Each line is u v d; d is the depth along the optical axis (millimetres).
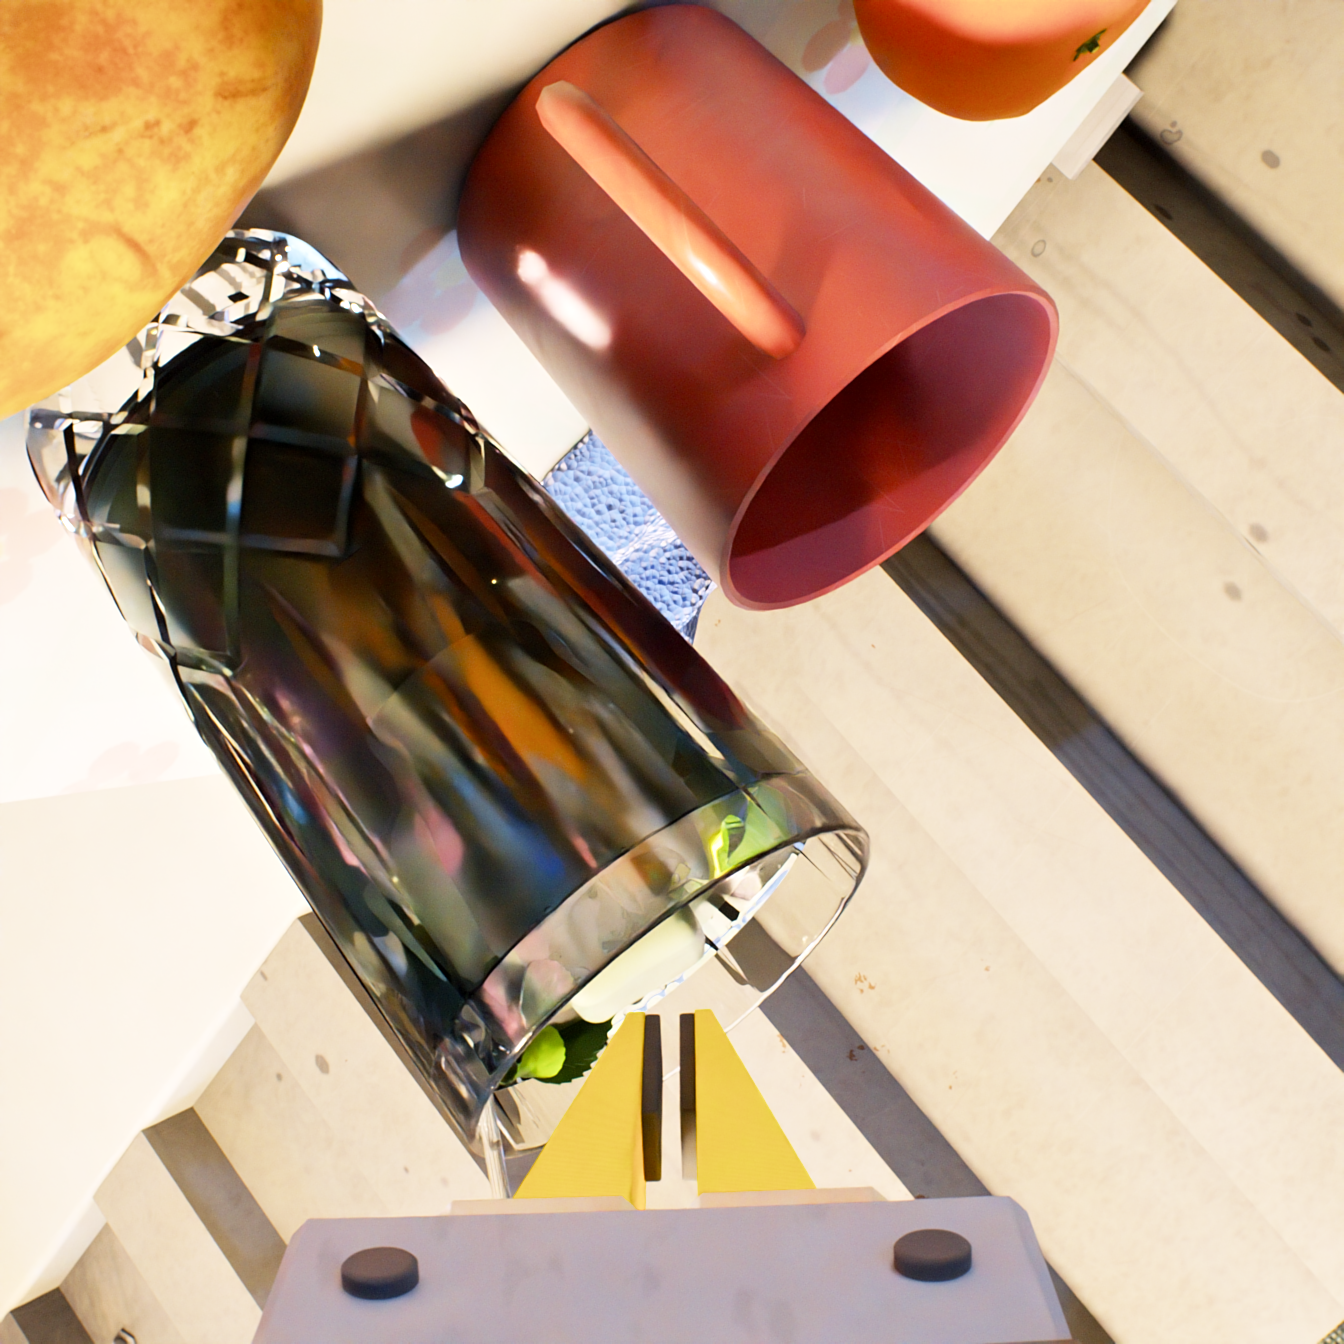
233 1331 806
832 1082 656
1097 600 620
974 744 620
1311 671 586
